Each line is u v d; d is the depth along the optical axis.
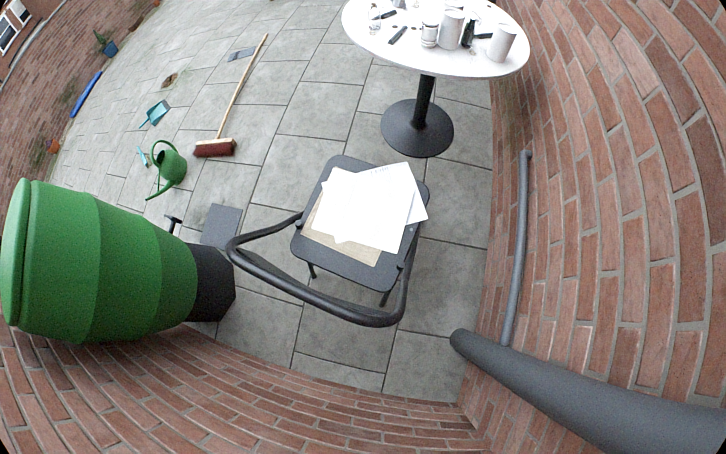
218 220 1.304
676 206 0.200
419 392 1.021
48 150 1.713
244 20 1.882
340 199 0.799
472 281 1.141
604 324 0.347
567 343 0.450
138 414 0.341
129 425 0.285
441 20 0.553
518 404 0.543
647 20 0.160
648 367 0.188
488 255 1.139
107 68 2.226
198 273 0.953
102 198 1.460
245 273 1.221
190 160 1.439
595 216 0.451
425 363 1.058
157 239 0.698
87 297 0.369
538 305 0.633
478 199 1.244
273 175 1.354
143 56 2.031
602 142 0.428
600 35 0.350
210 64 1.713
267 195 1.325
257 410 0.630
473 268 1.156
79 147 1.743
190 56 1.810
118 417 0.282
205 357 0.870
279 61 1.618
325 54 1.596
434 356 1.064
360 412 0.796
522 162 0.823
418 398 1.013
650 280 0.248
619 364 0.262
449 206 1.244
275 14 1.848
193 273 0.878
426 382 1.032
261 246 1.252
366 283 0.731
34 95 1.094
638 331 0.244
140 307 0.565
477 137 1.339
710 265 0.109
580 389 0.272
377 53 0.630
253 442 0.461
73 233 0.351
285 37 1.704
